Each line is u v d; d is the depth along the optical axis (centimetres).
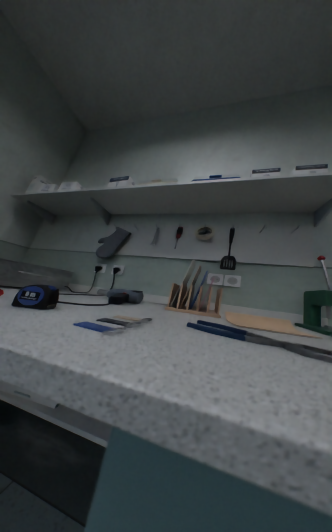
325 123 91.3
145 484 10.0
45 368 11.9
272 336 32.8
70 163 138.9
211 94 110.6
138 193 80.2
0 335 15.5
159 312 47.6
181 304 58.7
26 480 50.0
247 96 109.2
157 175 110.2
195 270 82.9
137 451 10.6
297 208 75.9
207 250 83.0
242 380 12.7
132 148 125.6
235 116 109.7
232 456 8.0
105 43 93.5
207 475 9.5
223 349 20.1
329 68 92.1
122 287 90.0
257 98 109.6
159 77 105.3
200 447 8.4
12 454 56.7
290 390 12.2
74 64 104.3
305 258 70.9
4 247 104.2
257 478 7.6
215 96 111.5
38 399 53.7
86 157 136.5
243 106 110.8
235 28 82.6
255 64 94.2
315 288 67.9
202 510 9.1
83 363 12.2
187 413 9.0
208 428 8.6
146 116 130.0
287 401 10.7
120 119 134.9
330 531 7.8
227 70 98.1
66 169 136.3
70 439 64.7
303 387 12.9
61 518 43.0
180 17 81.5
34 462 55.1
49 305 30.7
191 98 114.3
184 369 13.4
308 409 10.1
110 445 11.1
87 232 109.4
